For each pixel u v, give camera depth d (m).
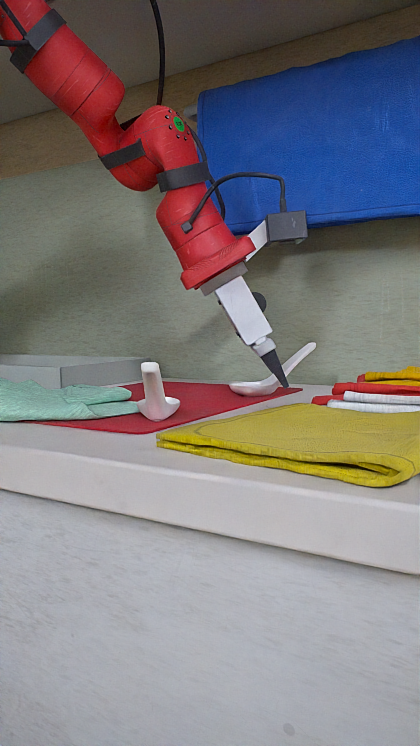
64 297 1.134
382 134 0.720
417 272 0.785
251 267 0.915
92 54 0.650
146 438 0.500
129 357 1.019
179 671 0.432
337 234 0.838
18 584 0.521
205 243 0.701
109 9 0.749
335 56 0.817
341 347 0.850
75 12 0.755
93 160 1.065
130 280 1.045
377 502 0.322
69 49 0.630
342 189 0.751
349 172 0.744
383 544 0.321
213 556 0.406
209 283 0.718
